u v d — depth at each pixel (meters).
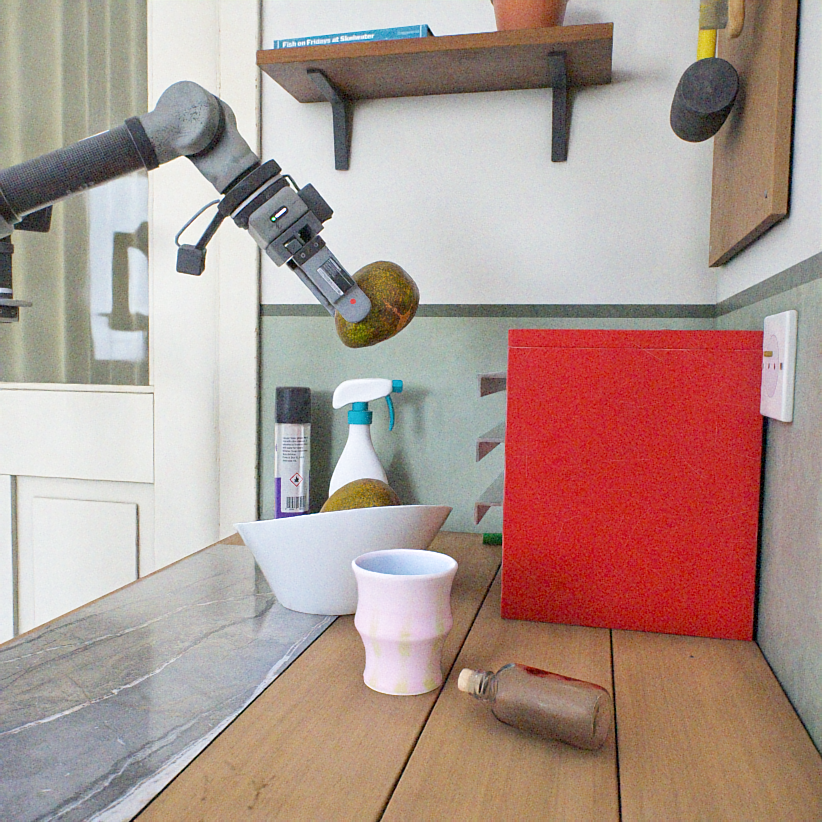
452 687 0.580
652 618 0.704
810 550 0.535
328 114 1.116
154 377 1.220
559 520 0.717
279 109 1.133
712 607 0.691
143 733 0.499
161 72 1.185
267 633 0.683
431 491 1.115
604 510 0.707
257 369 1.157
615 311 1.042
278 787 0.441
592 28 0.884
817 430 0.528
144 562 1.258
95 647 0.644
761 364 0.669
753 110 0.711
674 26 1.004
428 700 0.557
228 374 1.164
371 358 1.124
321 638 0.677
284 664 0.615
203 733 0.500
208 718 0.521
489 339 1.083
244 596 0.788
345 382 1.050
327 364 1.139
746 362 0.672
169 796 0.430
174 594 0.790
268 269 1.152
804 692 0.538
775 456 0.647
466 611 0.756
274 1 1.124
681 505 0.692
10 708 0.531
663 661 0.638
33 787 0.435
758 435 0.674
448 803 0.428
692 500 0.689
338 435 1.142
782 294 0.642
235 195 0.705
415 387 1.111
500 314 1.077
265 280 1.154
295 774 0.455
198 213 0.737
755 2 0.719
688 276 1.019
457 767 0.466
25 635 0.671
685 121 0.784
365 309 0.726
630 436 0.698
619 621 0.710
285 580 0.716
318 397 1.146
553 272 1.058
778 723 0.531
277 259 0.737
